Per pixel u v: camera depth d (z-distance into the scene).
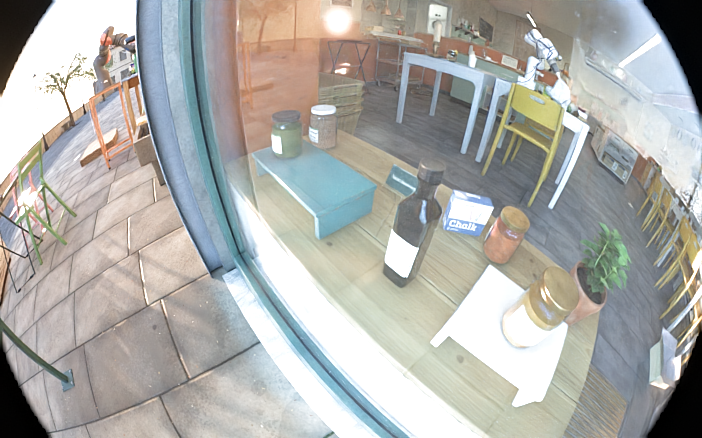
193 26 0.336
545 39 0.914
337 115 0.960
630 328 0.605
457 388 0.273
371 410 0.486
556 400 0.214
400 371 0.316
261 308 0.857
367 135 2.043
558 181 1.754
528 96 1.104
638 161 2.983
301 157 0.577
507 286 0.327
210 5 0.373
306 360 0.587
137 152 1.093
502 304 0.303
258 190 0.591
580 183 1.942
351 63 3.246
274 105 0.713
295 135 0.536
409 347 0.328
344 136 0.848
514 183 1.671
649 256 1.053
